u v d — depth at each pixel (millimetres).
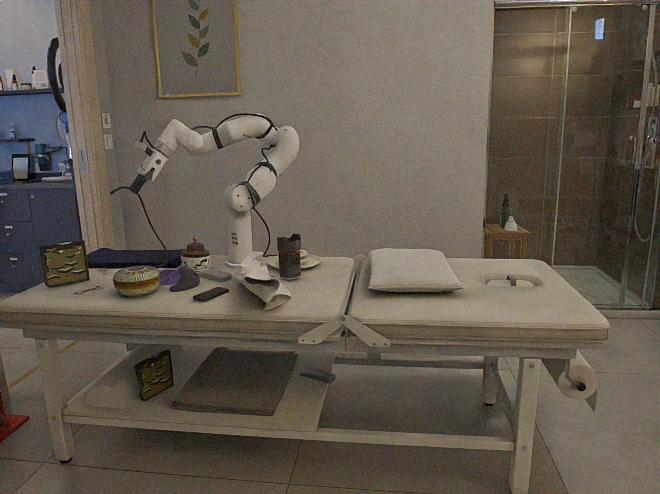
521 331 1393
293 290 1659
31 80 3731
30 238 3582
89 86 2827
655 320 2962
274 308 1515
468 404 2122
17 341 2860
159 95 3003
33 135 3829
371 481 1669
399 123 2878
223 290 1643
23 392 2285
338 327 1458
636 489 1586
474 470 1709
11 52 3702
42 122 3795
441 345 1490
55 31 3622
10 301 1625
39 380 2398
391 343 1510
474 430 1938
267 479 1690
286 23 2834
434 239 3003
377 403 2149
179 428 1685
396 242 3037
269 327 1490
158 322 1536
